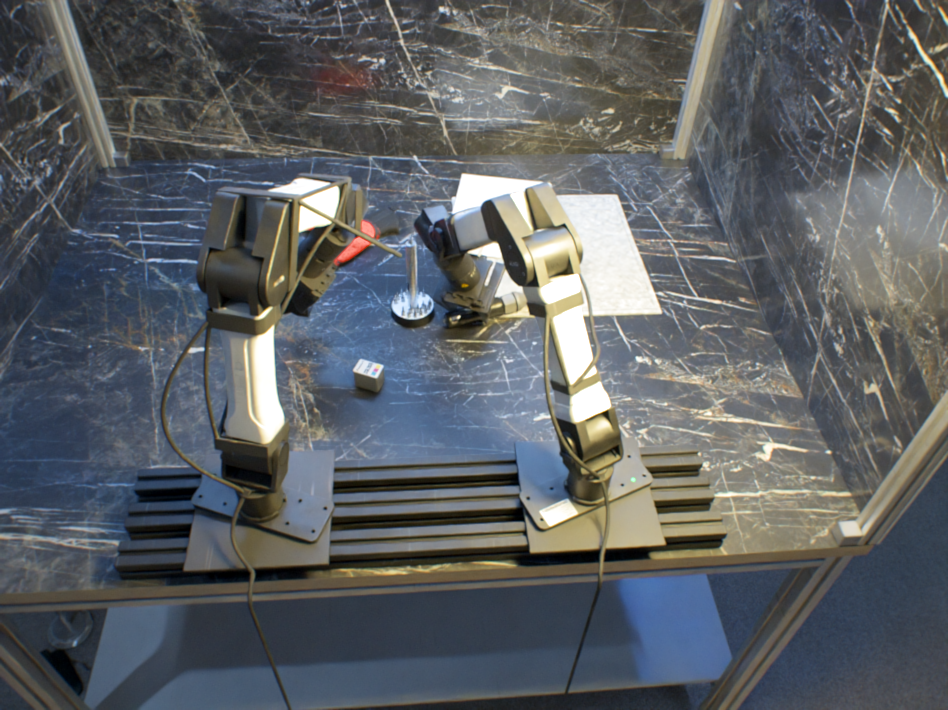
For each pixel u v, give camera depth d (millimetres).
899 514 1103
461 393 1348
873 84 1128
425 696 1614
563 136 1882
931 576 2114
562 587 1801
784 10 1385
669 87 1811
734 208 1636
